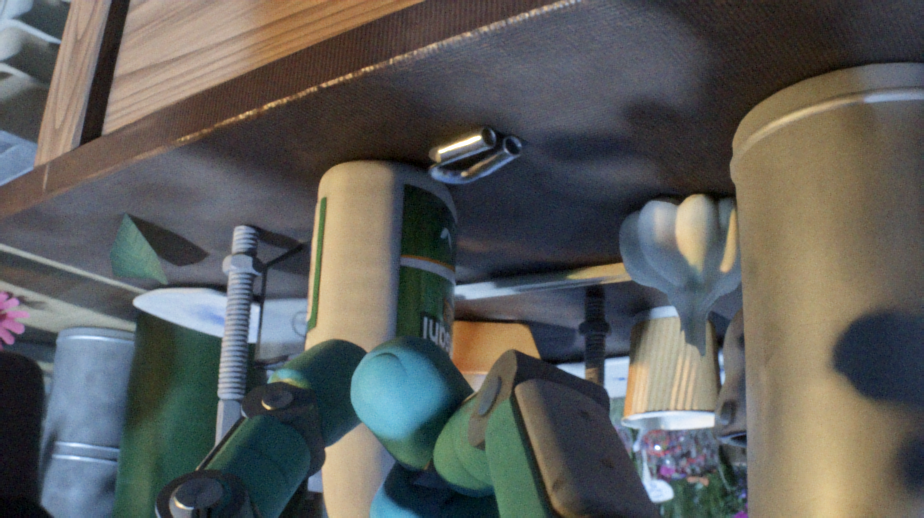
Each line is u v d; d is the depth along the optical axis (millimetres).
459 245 443
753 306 283
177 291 519
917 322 235
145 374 803
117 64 454
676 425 561
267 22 381
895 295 240
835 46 257
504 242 437
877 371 236
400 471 185
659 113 306
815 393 248
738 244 356
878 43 253
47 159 447
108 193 391
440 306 346
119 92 444
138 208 409
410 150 342
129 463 780
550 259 459
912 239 242
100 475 872
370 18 341
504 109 308
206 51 404
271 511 173
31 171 417
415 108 310
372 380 172
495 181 367
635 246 373
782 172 275
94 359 909
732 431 443
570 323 580
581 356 672
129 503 763
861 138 257
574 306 541
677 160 341
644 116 308
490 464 139
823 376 247
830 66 268
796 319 260
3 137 2249
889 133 253
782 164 276
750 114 296
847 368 242
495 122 318
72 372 906
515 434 135
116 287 772
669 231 360
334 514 333
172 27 430
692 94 292
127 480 775
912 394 230
